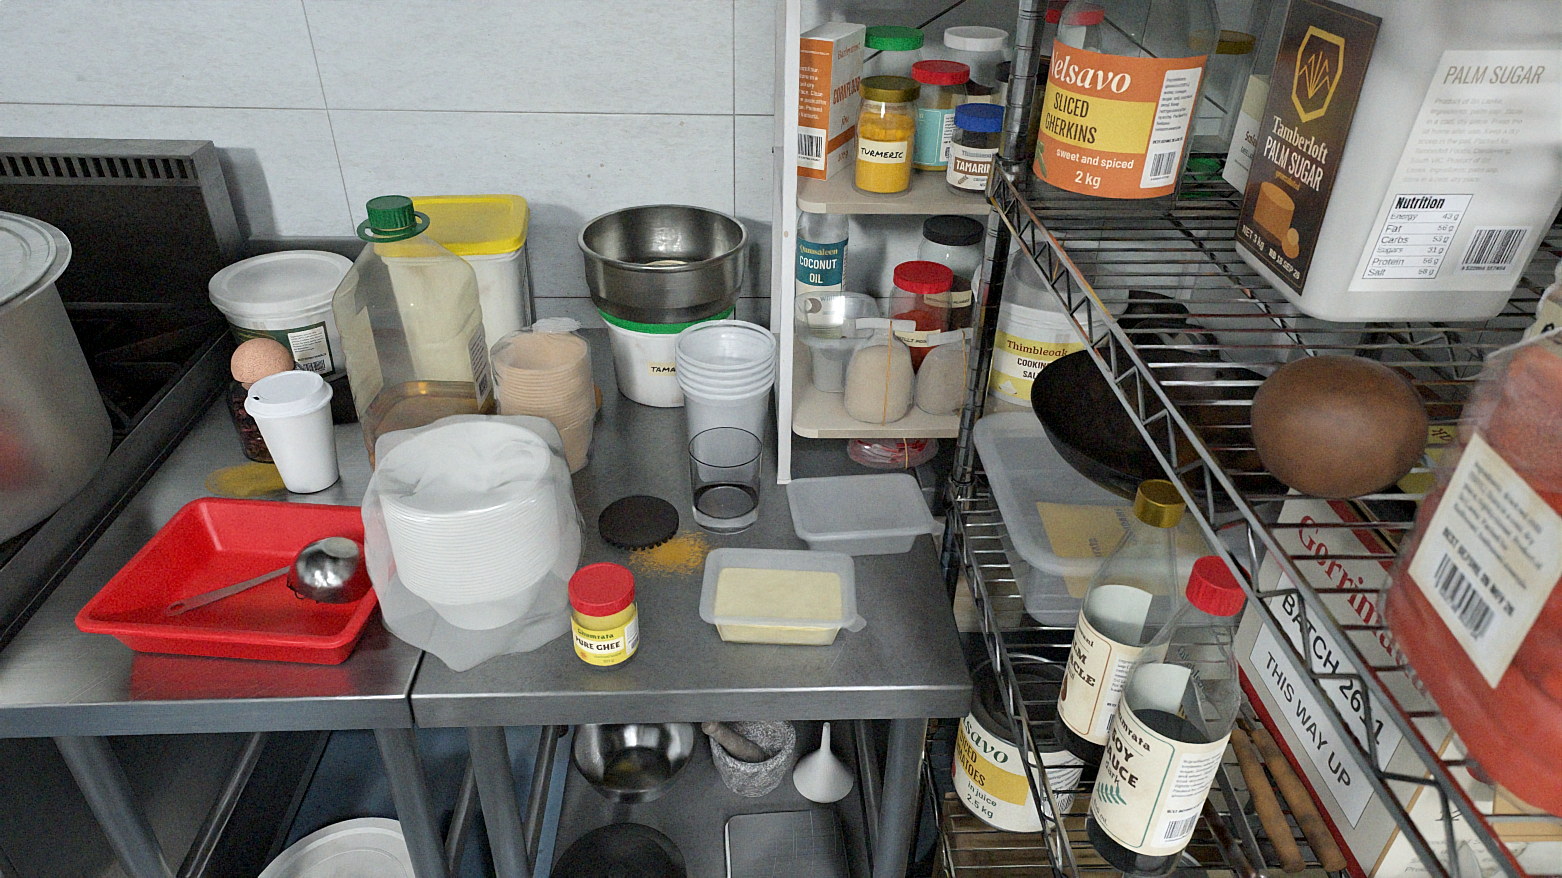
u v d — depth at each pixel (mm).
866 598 1061
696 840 1554
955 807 1431
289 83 1463
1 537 1002
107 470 1165
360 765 1924
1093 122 795
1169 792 692
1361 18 605
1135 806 712
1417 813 695
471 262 1265
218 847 1413
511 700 944
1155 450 600
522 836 1138
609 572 955
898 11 1442
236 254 1467
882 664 981
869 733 1411
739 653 989
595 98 1491
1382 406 474
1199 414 1058
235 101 1474
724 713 965
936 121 1123
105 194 1371
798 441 1316
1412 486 714
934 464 1277
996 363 1235
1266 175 719
